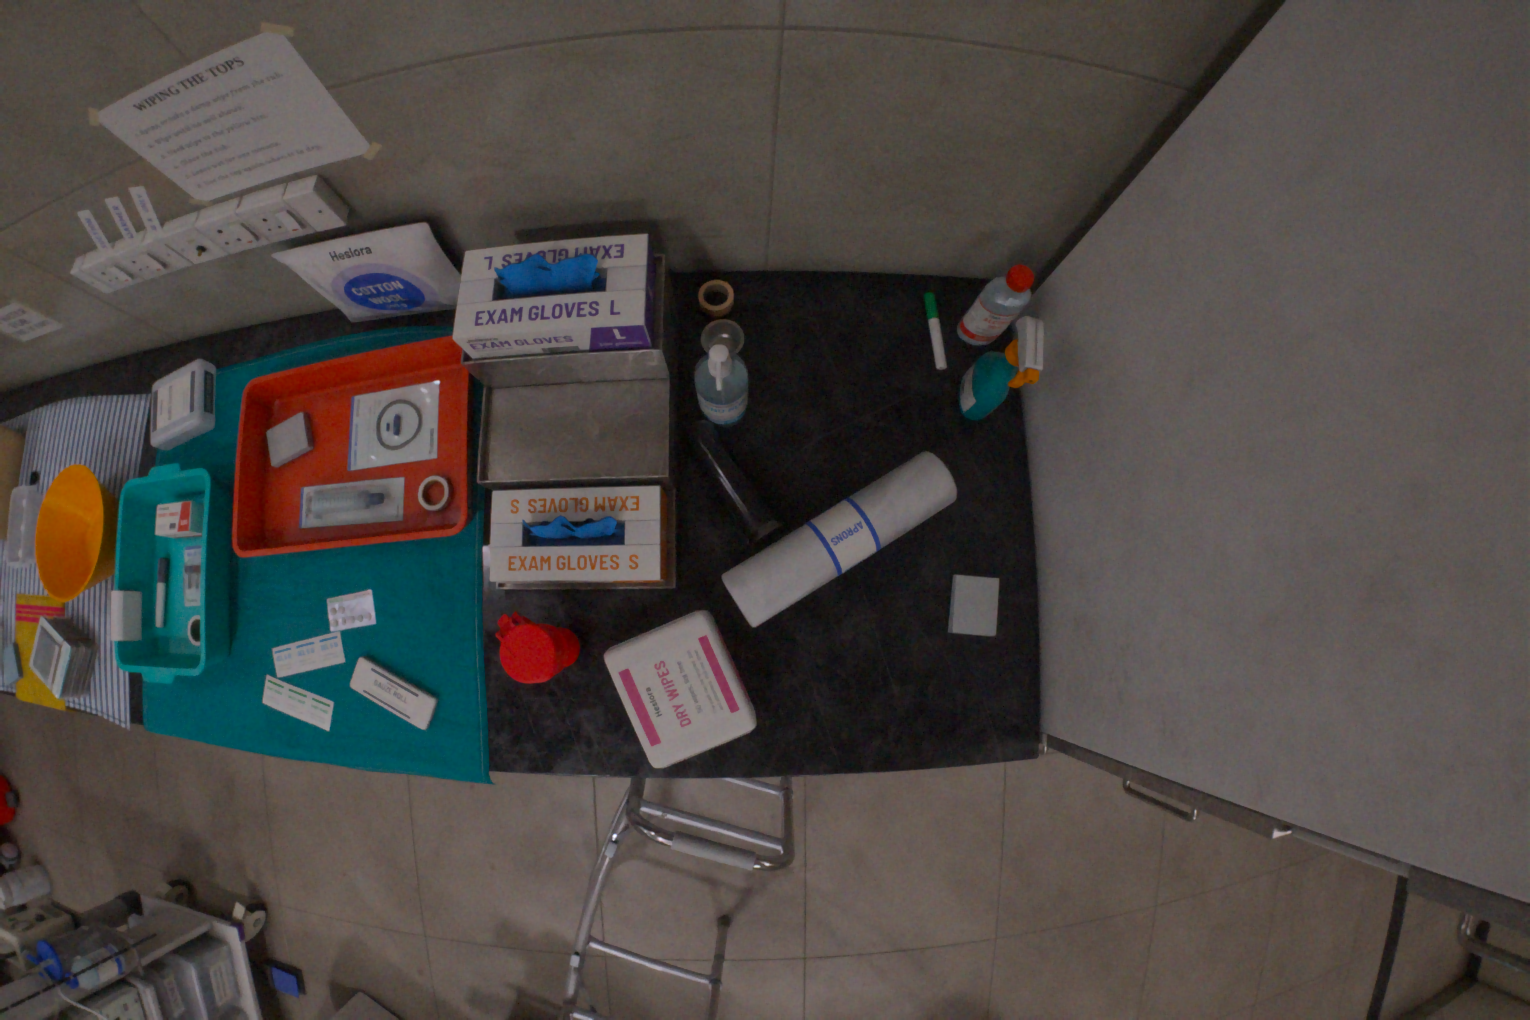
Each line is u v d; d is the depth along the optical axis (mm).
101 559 777
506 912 1587
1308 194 317
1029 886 1596
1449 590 239
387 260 729
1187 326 497
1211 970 1540
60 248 548
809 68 513
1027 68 484
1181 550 533
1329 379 333
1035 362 667
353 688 828
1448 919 1509
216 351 912
